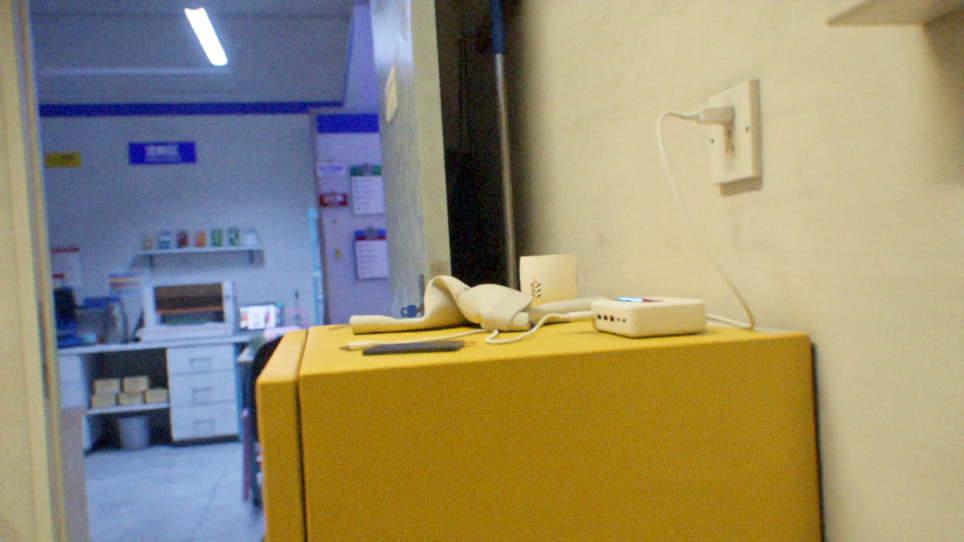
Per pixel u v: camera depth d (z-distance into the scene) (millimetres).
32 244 2110
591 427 703
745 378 728
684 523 720
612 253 1232
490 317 910
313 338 987
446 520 681
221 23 6928
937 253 590
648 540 714
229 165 6959
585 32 1294
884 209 642
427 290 1010
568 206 1434
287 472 659
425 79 1433
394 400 671
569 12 1367
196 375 6362
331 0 6691
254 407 3550
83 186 6757
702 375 720
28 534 2125
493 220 2059
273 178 7026
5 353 2107
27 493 2123
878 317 656
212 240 6896
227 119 6950
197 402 6367
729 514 727
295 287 7076
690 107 953
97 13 6746
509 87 1806
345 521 666
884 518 665
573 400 699
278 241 7043
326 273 4425
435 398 677
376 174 4449
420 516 677
